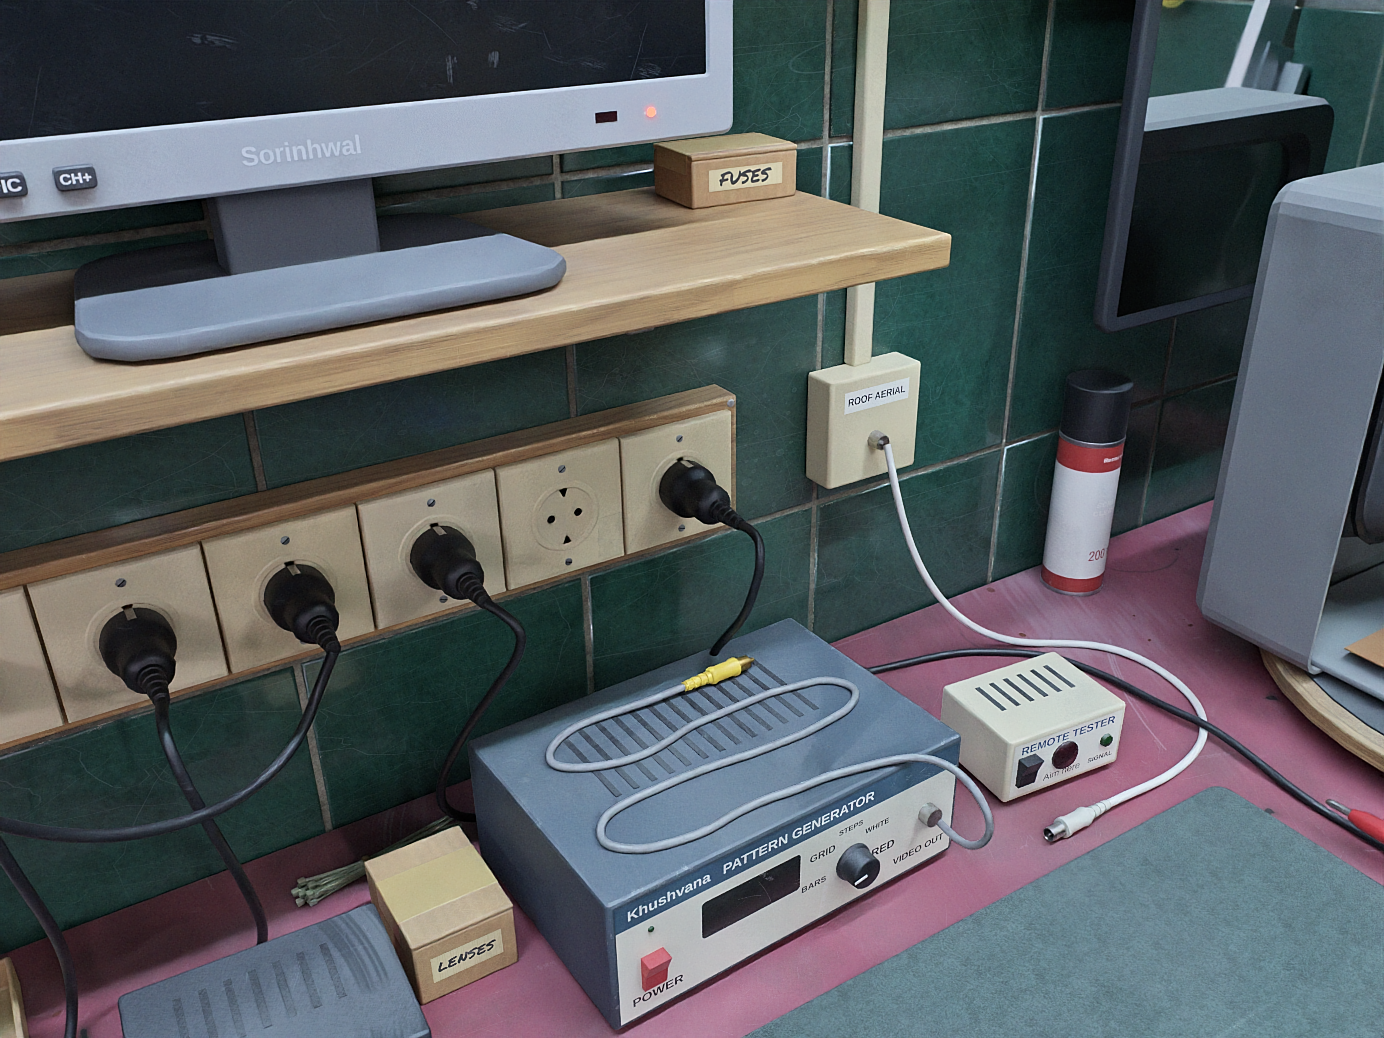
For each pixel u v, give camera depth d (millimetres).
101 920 745
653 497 811
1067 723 816
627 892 627
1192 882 749
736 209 700
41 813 705
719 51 612
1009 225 941
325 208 557
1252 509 880
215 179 510
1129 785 844
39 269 599
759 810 682
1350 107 976
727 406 826
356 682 785
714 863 651
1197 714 911
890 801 723
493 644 831
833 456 893
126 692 668
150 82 485
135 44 478
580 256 612
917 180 875
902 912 742
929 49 837
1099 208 988
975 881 764
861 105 813
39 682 640
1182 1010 662
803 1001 683
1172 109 866
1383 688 858
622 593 875
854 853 712
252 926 739
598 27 576
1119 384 999
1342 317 786
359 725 798
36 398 445
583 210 703
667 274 580
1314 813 816
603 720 759
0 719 637
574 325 541
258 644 699
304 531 688
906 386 905
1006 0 856
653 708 769
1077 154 952
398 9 525
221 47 494
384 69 531
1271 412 847
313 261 563
